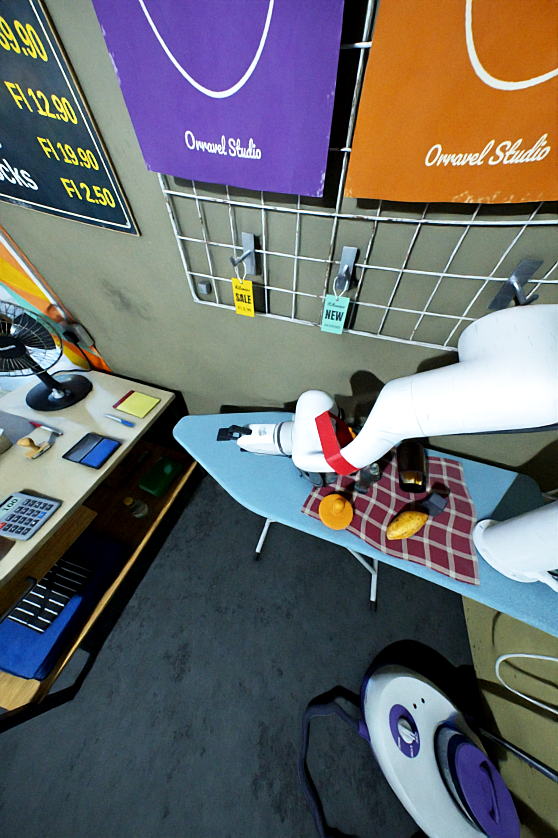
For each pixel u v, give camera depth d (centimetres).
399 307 58.4
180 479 144.5
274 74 36.7
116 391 110.4
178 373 105.6
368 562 139.1
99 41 47.1
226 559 138.7
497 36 31.1
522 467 82.6
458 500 71.9
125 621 123.7
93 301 90.7
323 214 49.0
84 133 55.3
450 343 60.8
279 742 103.8
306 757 102.3
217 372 96.7
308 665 114.9
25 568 73.8
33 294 98.8
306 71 35.7
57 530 78.4
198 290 72.7
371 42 36.6
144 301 82.6
